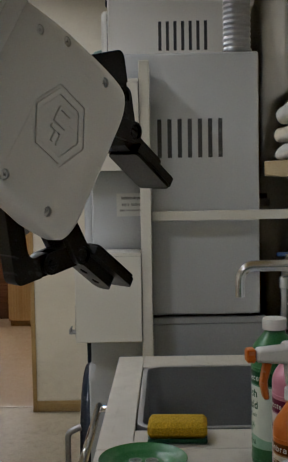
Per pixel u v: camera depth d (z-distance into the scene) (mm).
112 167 2230
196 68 2331
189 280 2373
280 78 2714
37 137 454
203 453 1400
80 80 475
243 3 2422
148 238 2247
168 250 2368
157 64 2333
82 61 477
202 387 2010
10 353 6433
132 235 2368
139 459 1358
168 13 3115
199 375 2008
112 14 3120
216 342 2399
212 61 2329
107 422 1584
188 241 2365
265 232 3198
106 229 2368
